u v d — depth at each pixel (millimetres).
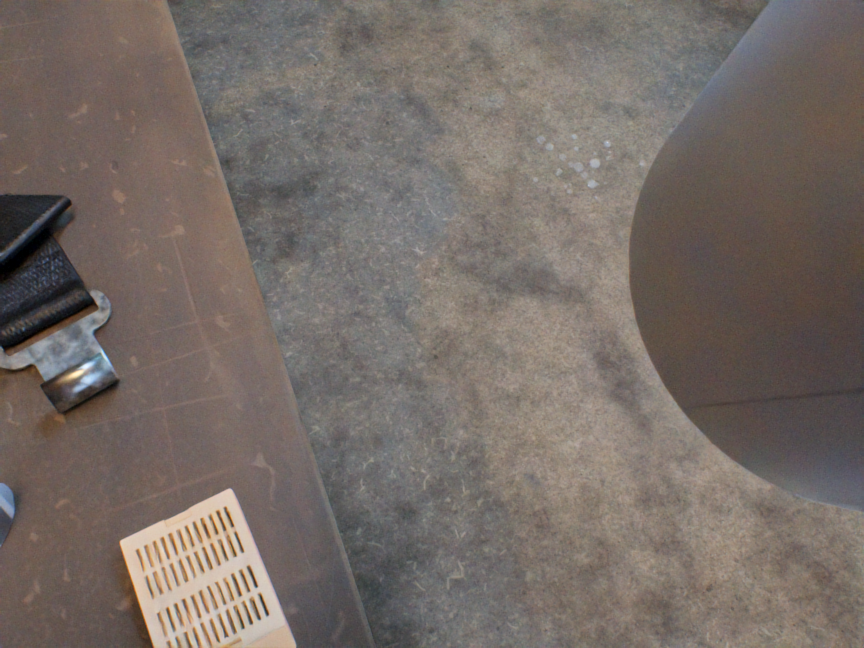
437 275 1280
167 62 249
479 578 1036
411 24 1594
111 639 162
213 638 158
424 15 1612
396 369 1185
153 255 211
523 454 1132
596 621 1021
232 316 203
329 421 1132
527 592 1032
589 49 1602
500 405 1169
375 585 1020
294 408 192
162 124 235
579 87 1541
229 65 1487
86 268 207
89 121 233
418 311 1241
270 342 201
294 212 1321
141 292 205
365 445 1118
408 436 1131
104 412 187
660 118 1516
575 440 1150
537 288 1284
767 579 1069
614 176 1427
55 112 234
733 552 1084
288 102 1451
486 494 1096
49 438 182
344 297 1243
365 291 1252
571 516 1091
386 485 1090
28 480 177
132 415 187
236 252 214
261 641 159
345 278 1262
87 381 180
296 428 189
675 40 1641
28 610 163
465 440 1135
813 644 1030
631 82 1562
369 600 1010
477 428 1147
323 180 1362
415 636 992
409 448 1121
